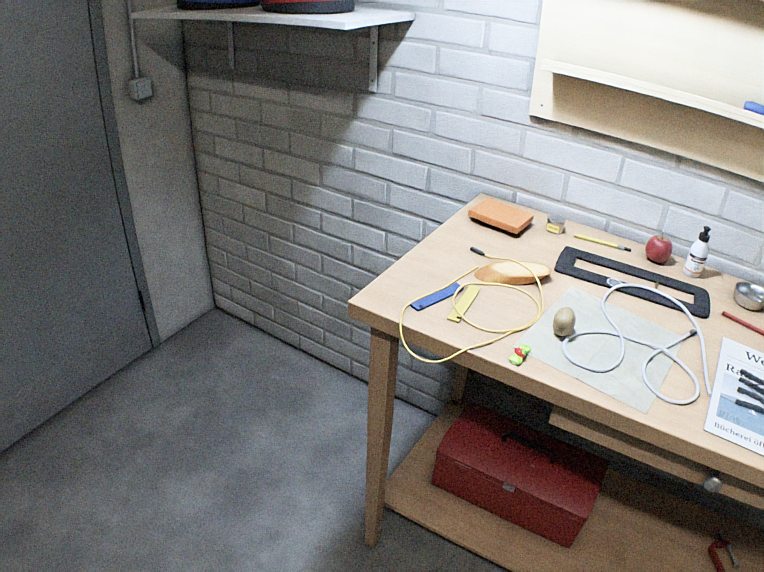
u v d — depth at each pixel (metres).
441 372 1.804
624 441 0.828
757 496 0.717
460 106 1.339
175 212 2.044
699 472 0.766
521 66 1.200
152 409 1.882
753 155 0.968
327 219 1.779
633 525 1.306
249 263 2.131
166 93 1.807
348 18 1.119
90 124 1.580
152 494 1.576
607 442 0.849
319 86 1.556
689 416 0.755
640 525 1.304
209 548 1.437
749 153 0.971
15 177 1.414
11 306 1.530
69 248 1.666
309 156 1.699
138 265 1.953
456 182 1.447
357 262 1.791
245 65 1.672
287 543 1.472
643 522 1.311
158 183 1.923
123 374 2.023
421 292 1.021
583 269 1.097
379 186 1.601
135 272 1.951
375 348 1.059
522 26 1.154
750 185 1.013
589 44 1.070
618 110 1.102
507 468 1.291
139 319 2.038
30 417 1.699
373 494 1.320
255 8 1.329
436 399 1.875
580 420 0.862
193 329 2.281
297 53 1.543
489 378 1.699
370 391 1.130
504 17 1.163
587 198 1.258
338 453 1.767
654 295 1.023
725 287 1.070
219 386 2.004
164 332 2.197
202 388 1.990
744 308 1.004
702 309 0.986
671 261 1.155
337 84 1.515
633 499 1.378
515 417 1.710
